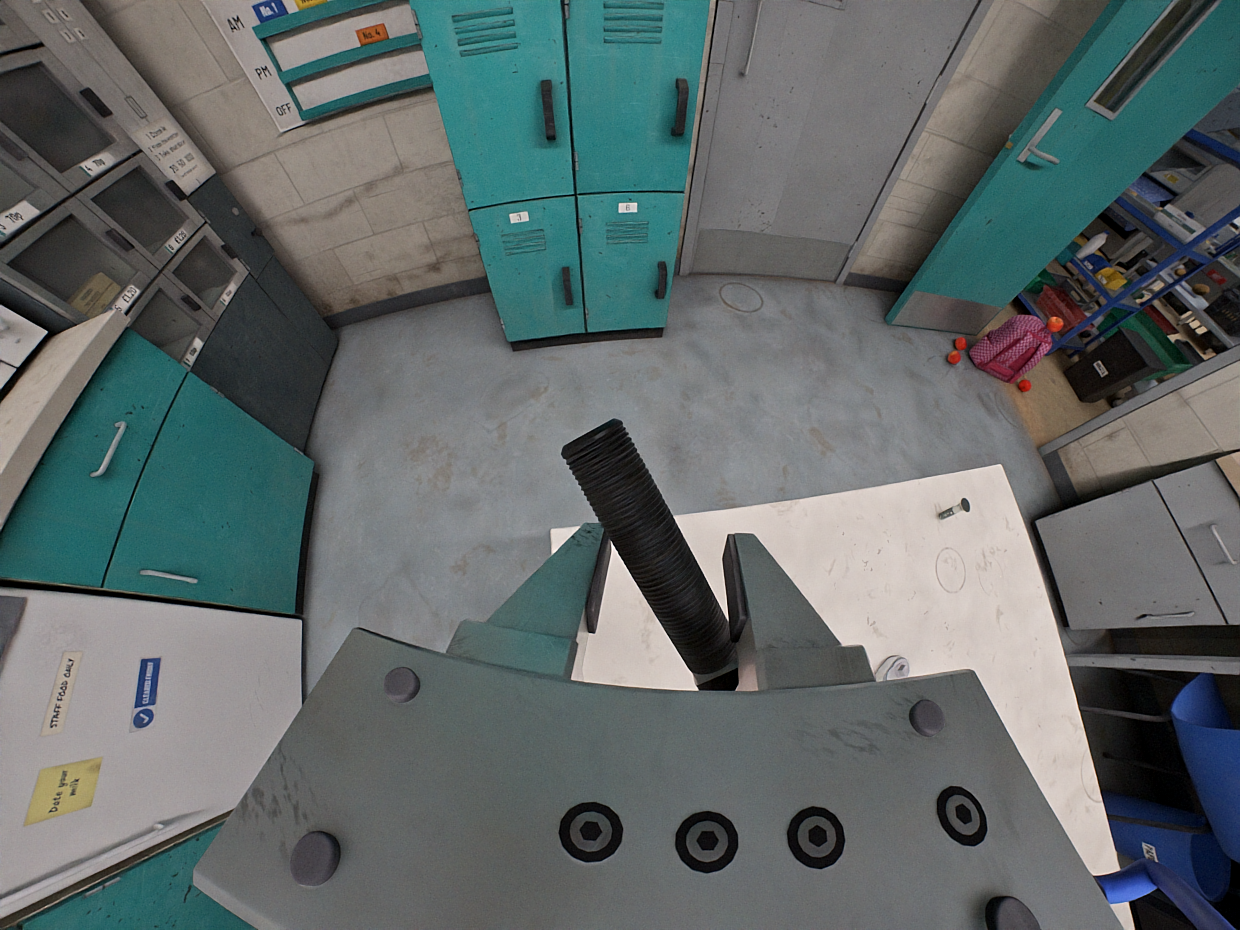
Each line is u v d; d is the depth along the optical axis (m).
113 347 0.406
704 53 0.738
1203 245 1.241
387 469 1.233
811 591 0.384
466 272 1.466
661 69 0.541
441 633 1.018
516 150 0.688
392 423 1.310
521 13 0.414
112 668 0.363
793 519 0.418
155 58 0.415
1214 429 0.596
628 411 1.334
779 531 0.412
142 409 0.474
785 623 0.078
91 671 0.329
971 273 1.212
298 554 0.983
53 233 0.370
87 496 0.363
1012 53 0.586
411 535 1.139
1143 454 0.825
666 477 1.237
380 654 0.052
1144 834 0.490
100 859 0.240
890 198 1.184
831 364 1.458
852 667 0.063
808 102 0.863
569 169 0.760
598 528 0.111
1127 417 0.875
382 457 1.252
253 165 0.745
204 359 0.727
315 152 0.793
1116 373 1.255
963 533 0.408
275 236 1.001
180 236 0.592
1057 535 0.994
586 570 0.095
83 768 0.276
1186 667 0.456
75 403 0.346
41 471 0.295
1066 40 0.513
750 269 1.633
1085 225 0.872
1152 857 0.450
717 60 0.753
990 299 1.353
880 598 0.377
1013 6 0.483
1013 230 0.965
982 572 0.383
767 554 0.101
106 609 0.376
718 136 1.012
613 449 0.092
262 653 0.747
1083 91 0.490
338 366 1.438
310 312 1.235
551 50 0.486
